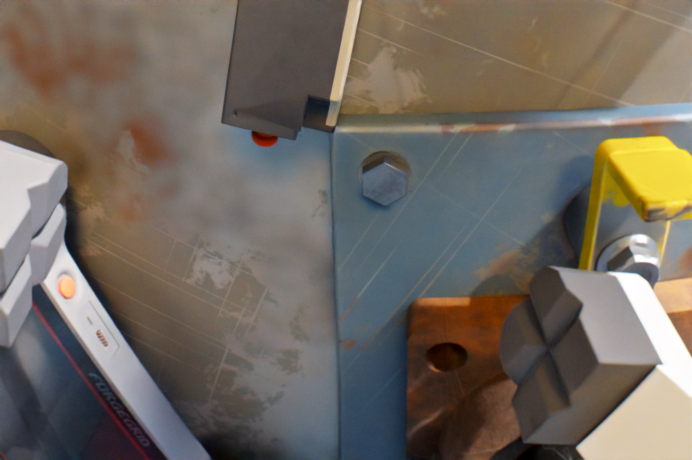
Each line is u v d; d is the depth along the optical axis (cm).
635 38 15.1
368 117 16.9
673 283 14.9
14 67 19.9
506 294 16.4
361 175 16.4
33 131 20.3
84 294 18.6
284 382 20.4
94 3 18.6
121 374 18.2
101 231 20.6
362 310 17.6
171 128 19.0
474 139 15.6
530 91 16.1
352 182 16.7
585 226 13.7
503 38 16.0
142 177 19.7
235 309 20.1
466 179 15.9
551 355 5.9
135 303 21.1
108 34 18.8
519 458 14.2
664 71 15.1
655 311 5.6
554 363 5.7
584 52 15.5
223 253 19.6
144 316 21.2
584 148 14.9
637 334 5.2
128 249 20.5
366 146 16.3
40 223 6.0
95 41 18.9
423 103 16.9
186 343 21.0
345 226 17.0
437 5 16.2
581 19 15.4
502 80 16.3
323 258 18.8
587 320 5.4
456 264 16.5
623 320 5.4
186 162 19.1
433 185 16.1
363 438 18.9
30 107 20.1
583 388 5.0
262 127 14.8
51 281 17.5
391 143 16.1
